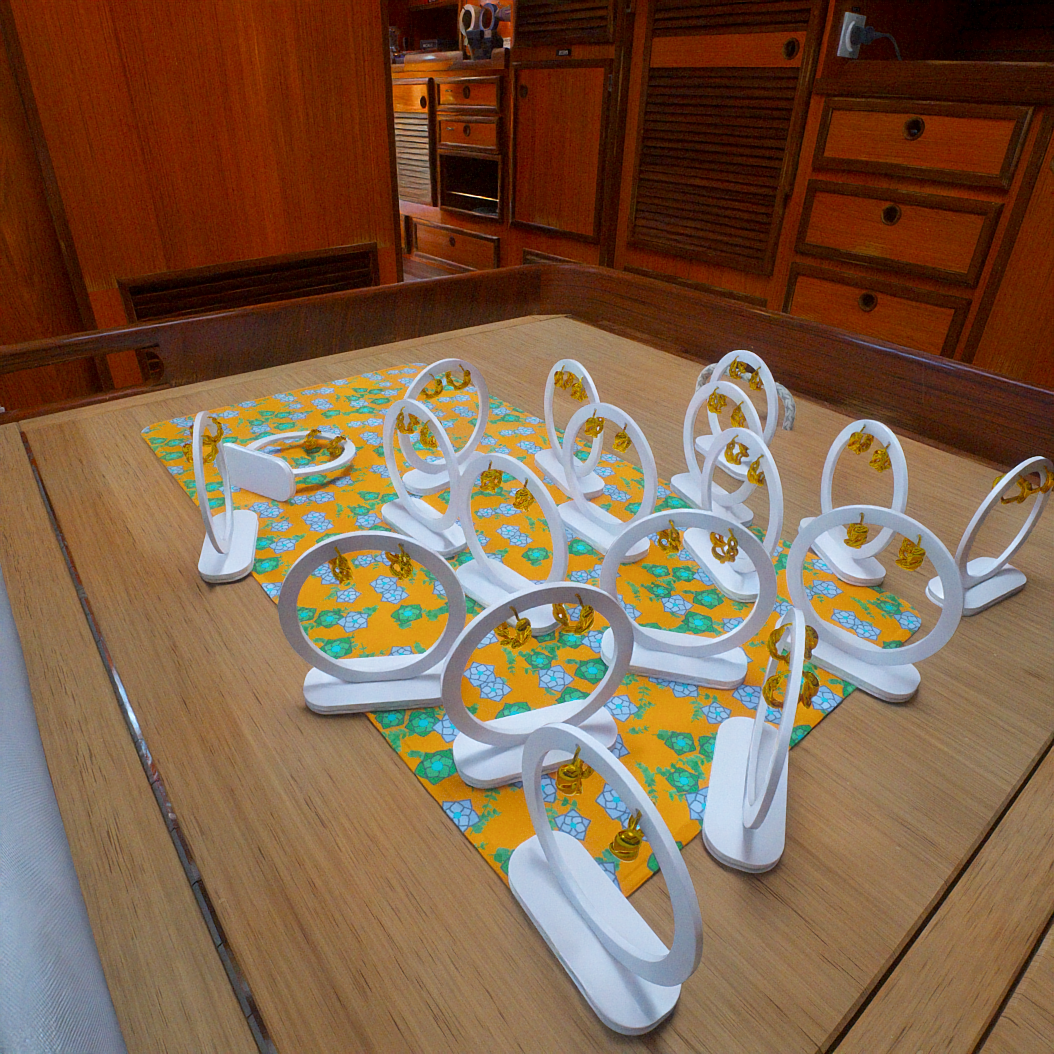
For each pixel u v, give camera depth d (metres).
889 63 1.331
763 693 0.259
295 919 0.262
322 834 0.293
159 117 1.199
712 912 0.268
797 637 0.257
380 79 1.456
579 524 0.495
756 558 0.339
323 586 0.438
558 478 0.554
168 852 0.283
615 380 0.775
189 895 0.268
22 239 1.221
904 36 1.586
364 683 0.358
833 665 0.377
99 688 0.361
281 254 1.459
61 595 0.427
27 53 1.035
